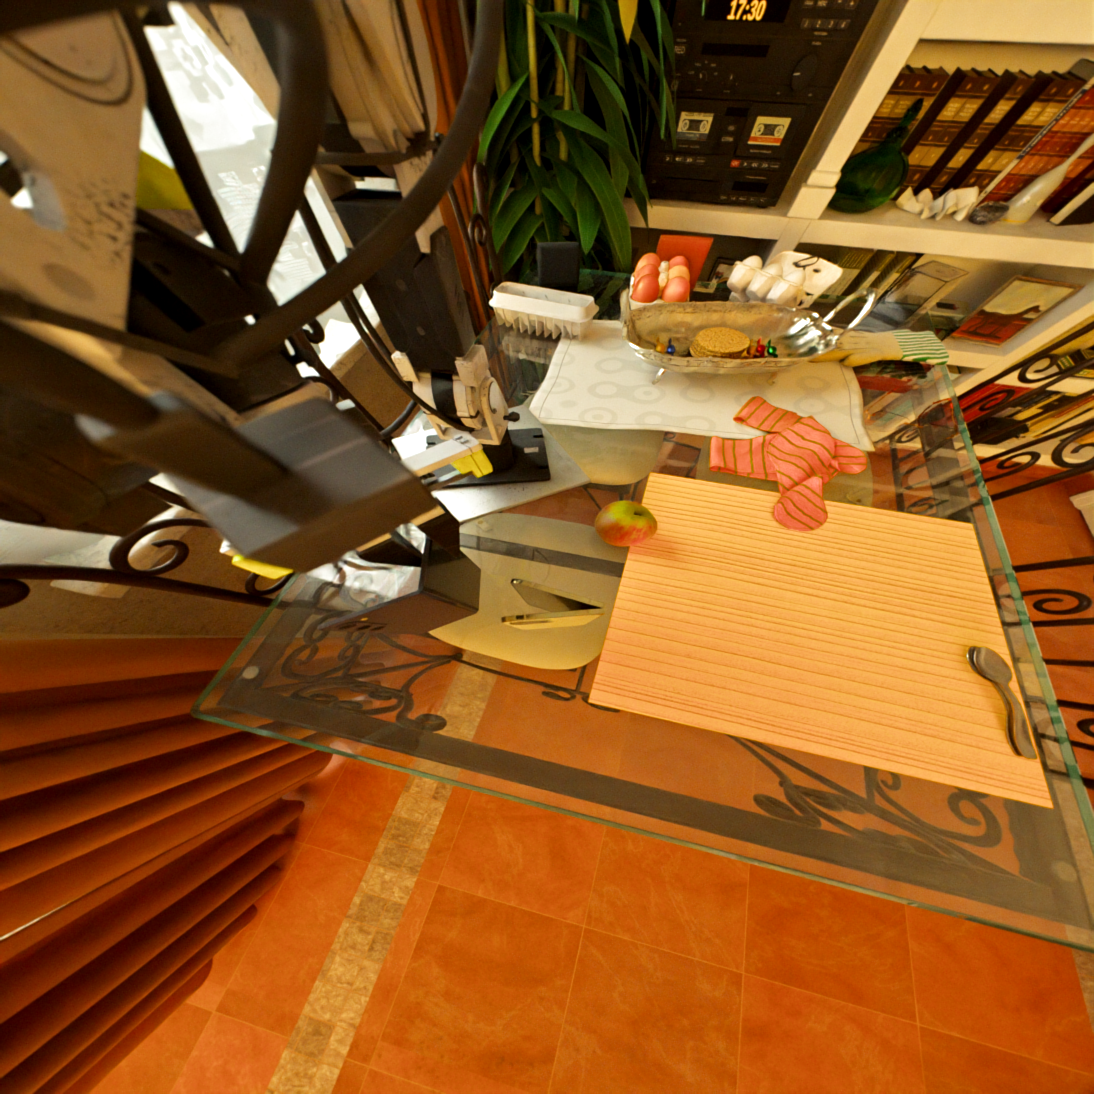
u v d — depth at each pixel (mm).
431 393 292
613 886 786
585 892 781
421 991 709
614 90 518
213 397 100
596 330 602
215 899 619
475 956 733
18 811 332
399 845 820
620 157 614
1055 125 672
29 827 329
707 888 785
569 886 786
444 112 539
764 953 736
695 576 376
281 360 120
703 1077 657
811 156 768
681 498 427
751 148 699
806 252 1038
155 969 542
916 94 669
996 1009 698
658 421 493
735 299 628
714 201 790
